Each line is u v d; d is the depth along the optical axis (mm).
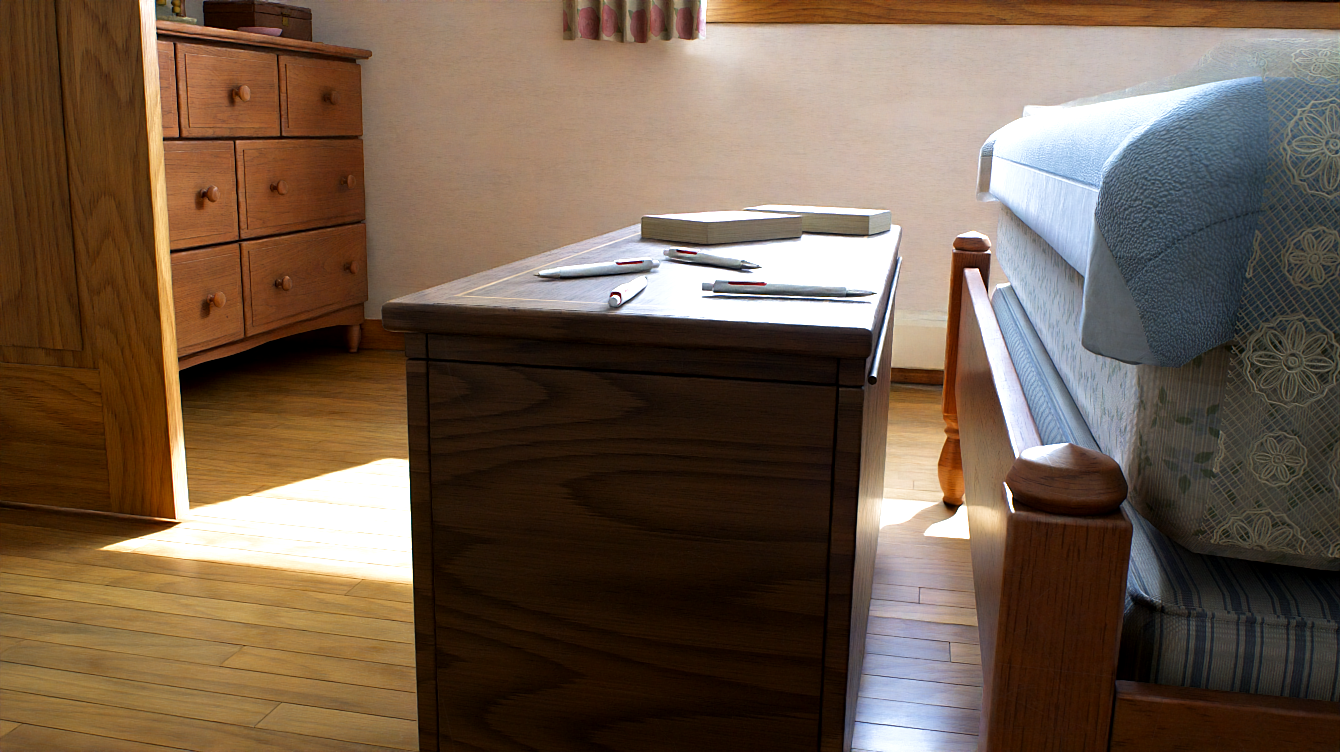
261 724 1194
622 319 829
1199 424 561
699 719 894
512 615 910
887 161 2816
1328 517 550
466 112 3016
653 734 906
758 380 833
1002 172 1533
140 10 1607
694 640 881
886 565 1675
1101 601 566
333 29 3047
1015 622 577
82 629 1405
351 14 3028
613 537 878
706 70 2864
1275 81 541
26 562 1612
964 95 2747
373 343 3196
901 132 2795
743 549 858
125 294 1705
